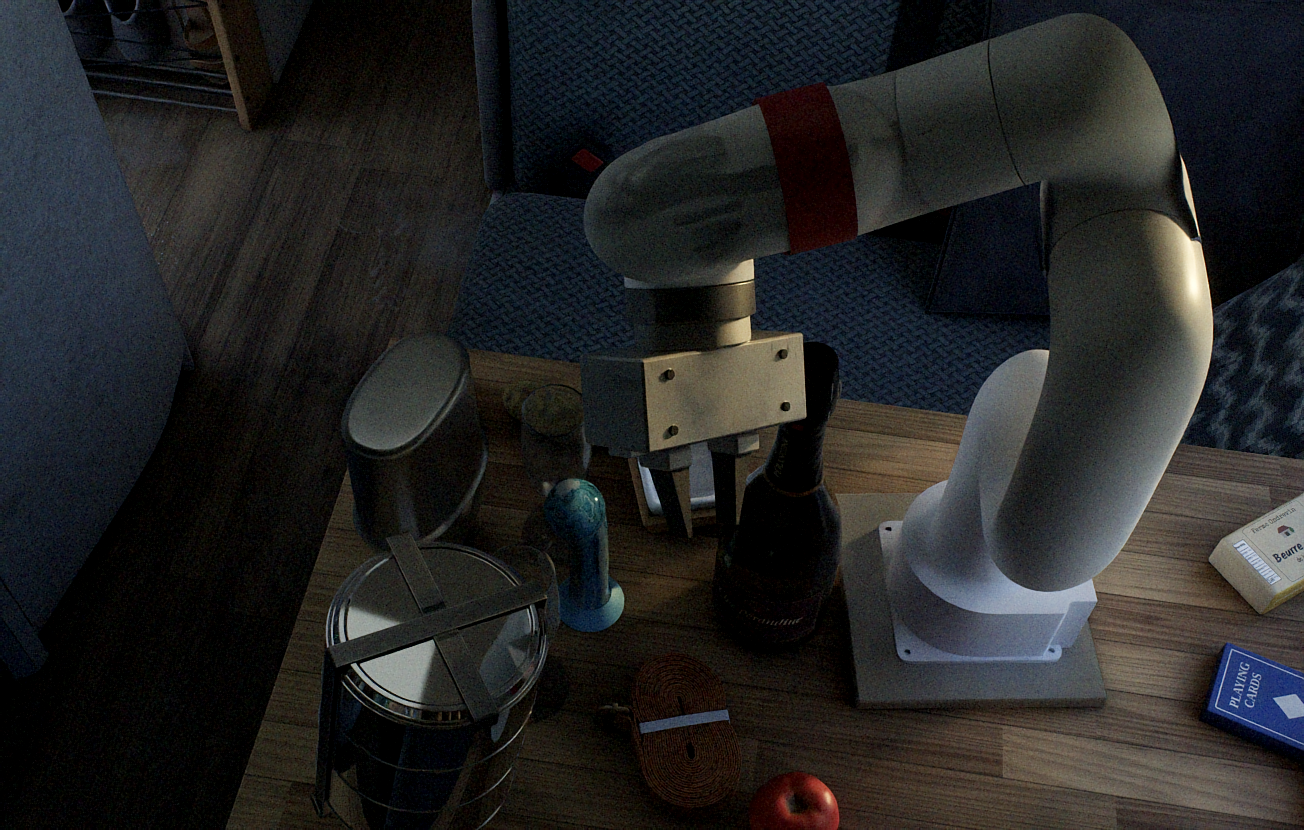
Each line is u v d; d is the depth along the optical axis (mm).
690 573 1206
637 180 777
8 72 1664
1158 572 1220
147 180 2618
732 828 1079
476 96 2776
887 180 757
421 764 897
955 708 1141
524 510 1237
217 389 2351
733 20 1690
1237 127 1597
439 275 2508
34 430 1885
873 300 1755
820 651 1167
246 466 2265
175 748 1992
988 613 1090
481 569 937
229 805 1947
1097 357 747
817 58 1711
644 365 811
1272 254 1675
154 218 2565
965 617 1100
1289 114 1594
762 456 1277
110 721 2012
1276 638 1187
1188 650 1178
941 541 1098
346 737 908
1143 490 826
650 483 1199
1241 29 1549
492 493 1246
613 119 1816
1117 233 762
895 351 1708
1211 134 1607
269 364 2384
